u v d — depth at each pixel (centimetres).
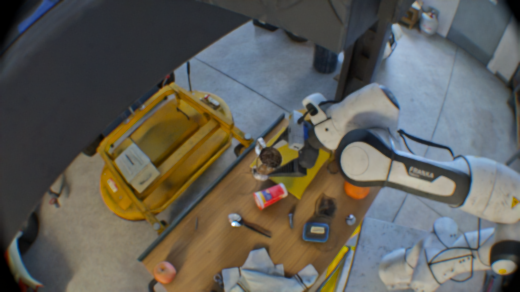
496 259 28.0
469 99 234.7
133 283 151.7
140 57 17.8
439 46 290.3
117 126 183.5
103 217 179.6
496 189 28.5
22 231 150.9
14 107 10.2
